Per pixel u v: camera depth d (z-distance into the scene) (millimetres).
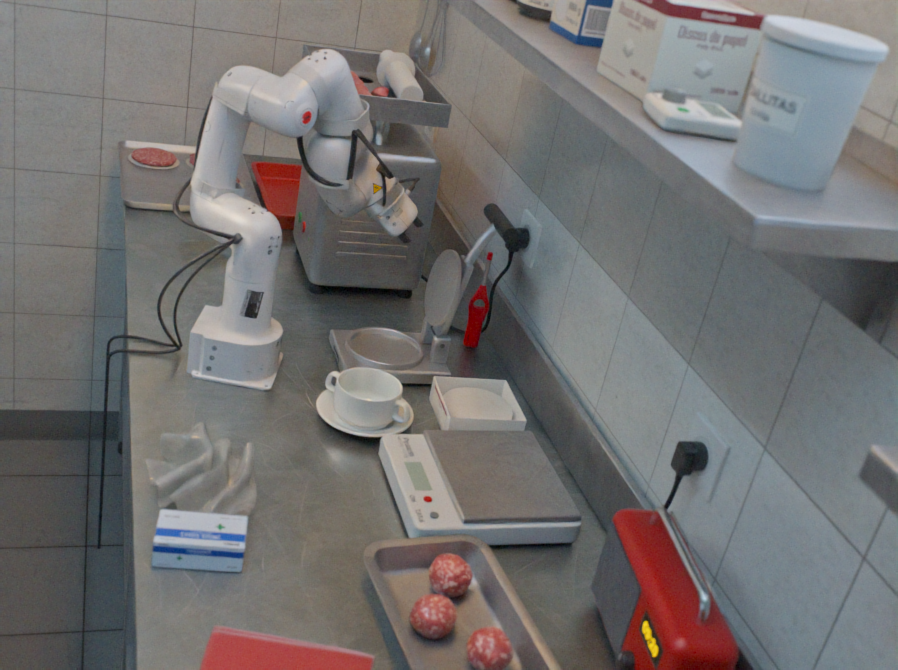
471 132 2284
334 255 2044
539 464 1599
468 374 1917
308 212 2083
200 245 2187
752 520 1278
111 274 2819
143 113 2639
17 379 2890
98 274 2809
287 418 1673
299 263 2203
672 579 1240
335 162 1706
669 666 1158
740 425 1308
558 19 1444
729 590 1318
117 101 2608
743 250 1316
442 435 1618
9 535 2629
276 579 1340
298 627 1272
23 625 2381
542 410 1803
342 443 1641
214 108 1647
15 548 2593
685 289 1440
